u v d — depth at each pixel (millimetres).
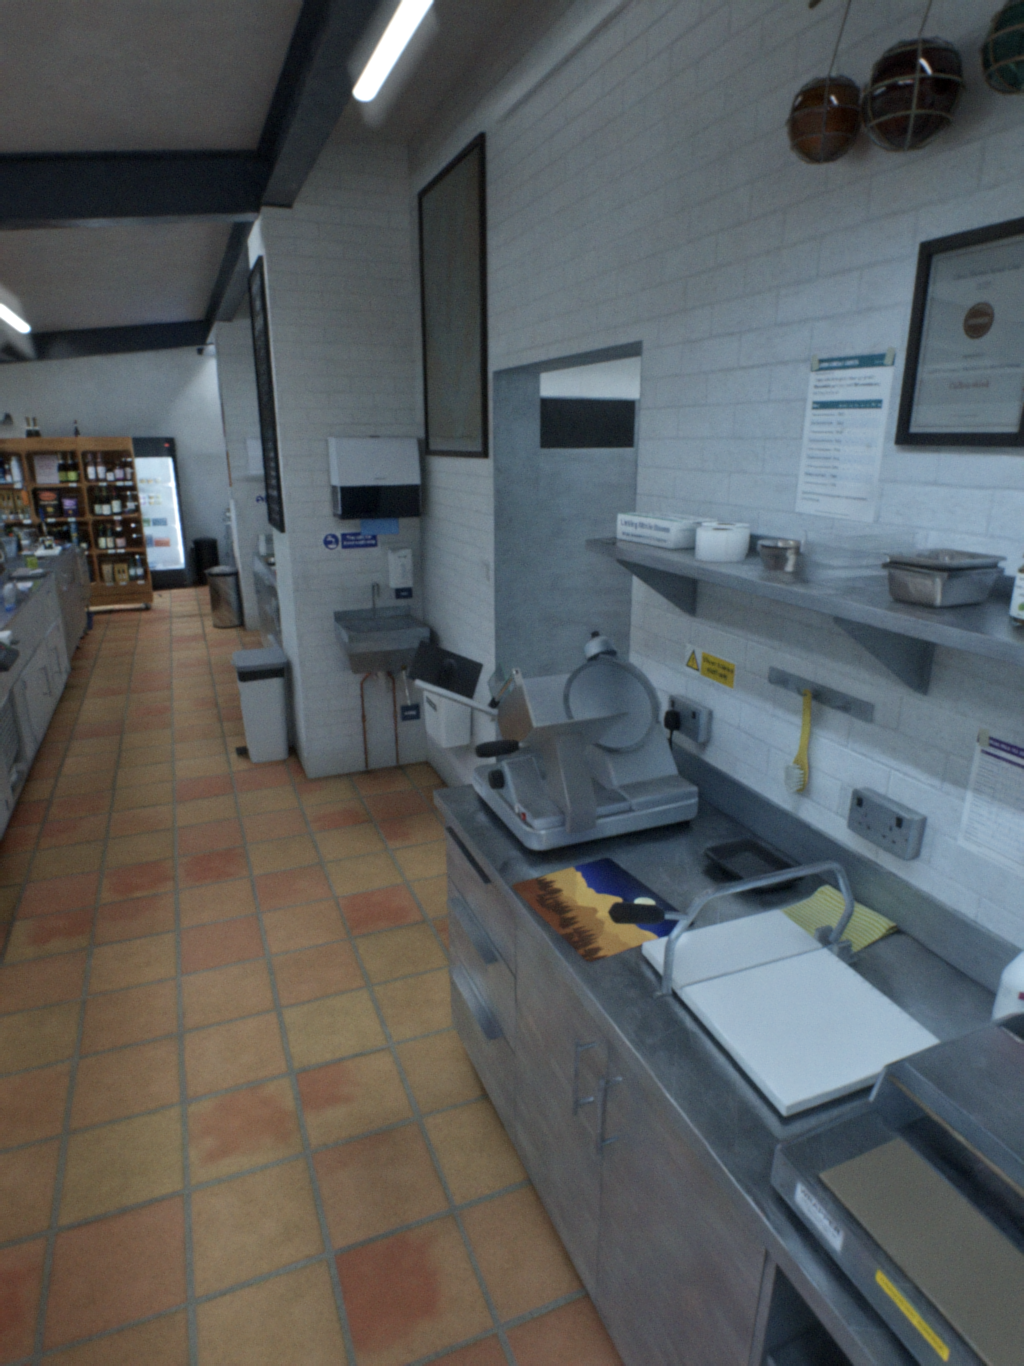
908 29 1266
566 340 2482
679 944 1419
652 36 1888
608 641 2028
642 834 1881
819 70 1445
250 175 3588
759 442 1728
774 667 1765
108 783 4328
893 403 1395
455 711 3717
